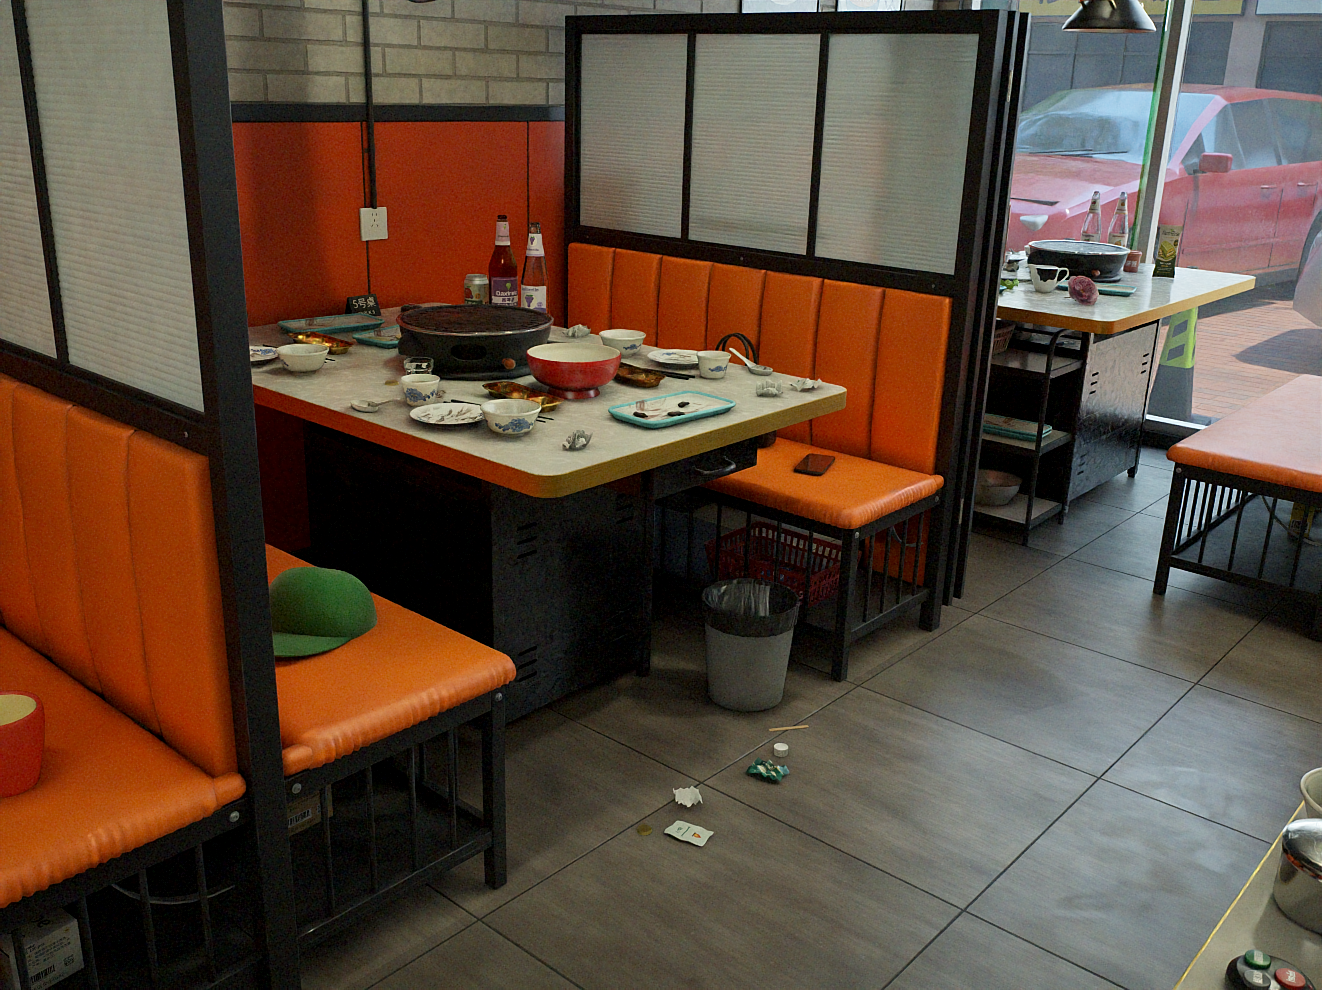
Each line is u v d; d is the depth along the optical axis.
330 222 3.234
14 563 2.014
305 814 2.138
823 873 2.239
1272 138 8.152
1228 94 7.955
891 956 2.029
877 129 3.049
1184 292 4.120
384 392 2.495
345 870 2.037
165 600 1.661
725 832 2.354
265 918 1.767
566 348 2.601
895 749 2.669
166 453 1.596
